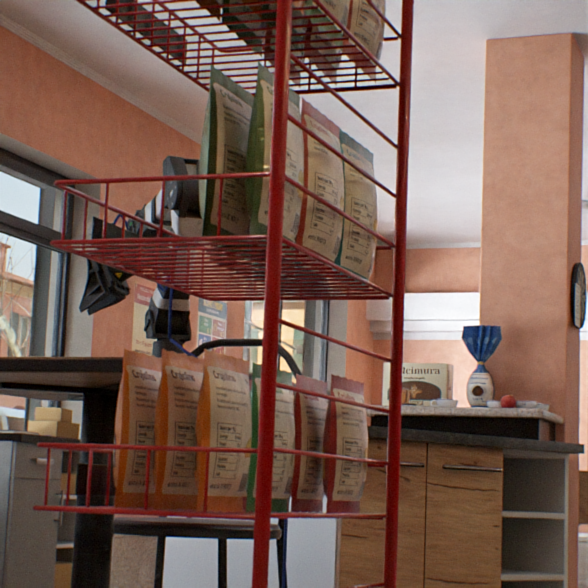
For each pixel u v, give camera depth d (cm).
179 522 301.3
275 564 385.6
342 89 204.6
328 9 180.0
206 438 157.3
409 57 202.8
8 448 674.2
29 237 800.3
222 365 162.7
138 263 177.7
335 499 182.7
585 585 1250.0
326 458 183.0
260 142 159.5
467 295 1300.9
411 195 1133.6
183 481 161.1
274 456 172.6
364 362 1324.4
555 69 730.3
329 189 176.0
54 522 705.9
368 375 1335.6
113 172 859.0
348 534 368.6
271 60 192.3
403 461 382.9
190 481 162.7
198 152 976.4
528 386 711.2
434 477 389.6
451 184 1088.7
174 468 159.2
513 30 730.5
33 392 298.9
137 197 888.7
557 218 718.6
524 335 715.6
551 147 725.0
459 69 799.3
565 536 423.5
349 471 184.2
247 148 160.9
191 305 962.8
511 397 676.2
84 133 825.9
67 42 780.0
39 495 692.7
